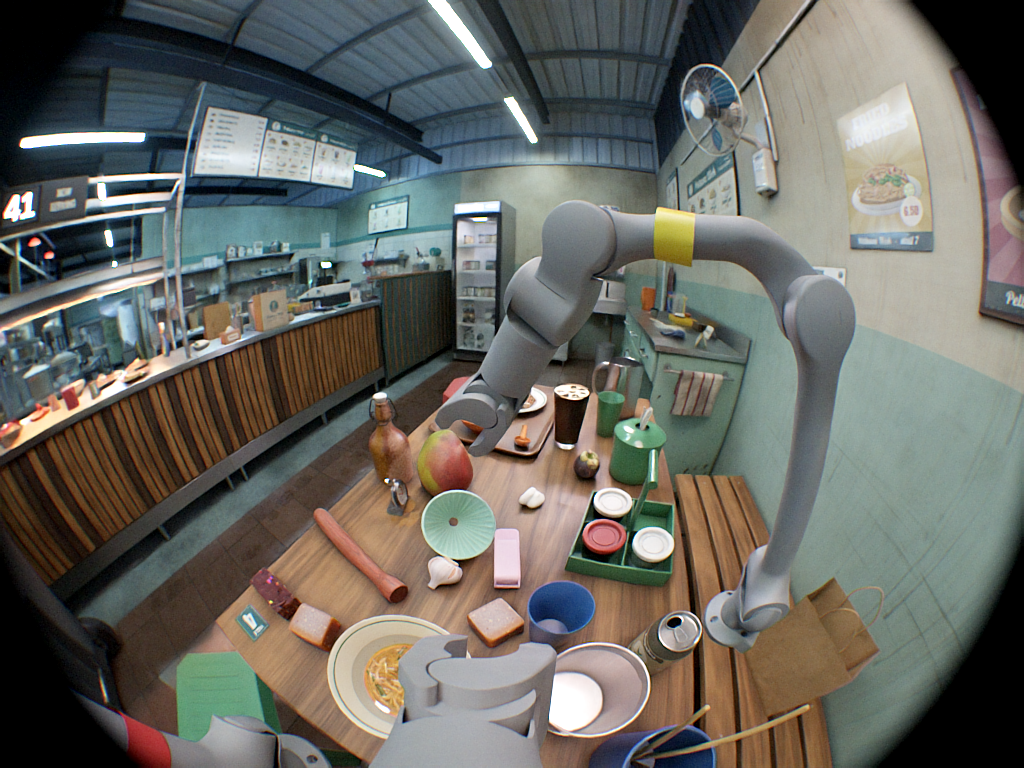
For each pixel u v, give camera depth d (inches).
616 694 5.85
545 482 24.21
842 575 8.19
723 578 20.25
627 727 4.63
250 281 113.83
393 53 56.11
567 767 3.09
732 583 19.10
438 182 144.39
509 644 10.35
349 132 116.56
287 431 64.57
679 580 13.01
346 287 95.92
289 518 44.68
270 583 9.71
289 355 64.42
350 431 81.85
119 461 14.69
